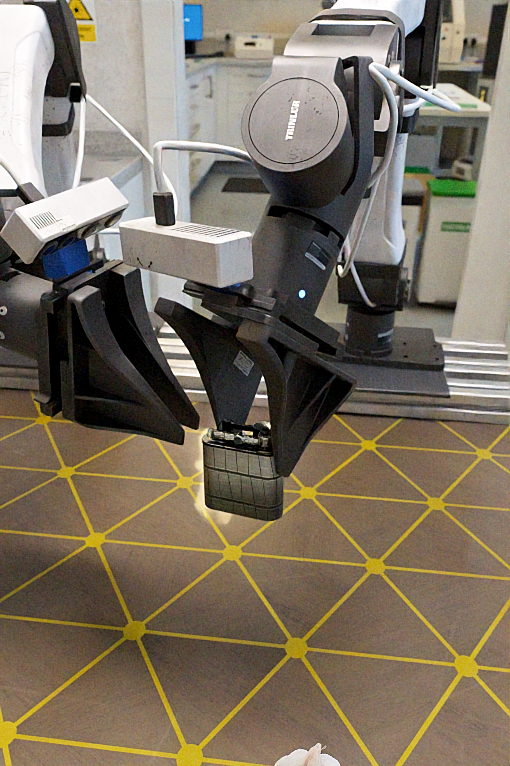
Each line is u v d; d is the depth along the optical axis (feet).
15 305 1.504
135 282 1.519
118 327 1.553
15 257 1.702
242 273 1.150
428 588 1.951
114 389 1.512
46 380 1.494
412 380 2.742
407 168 13.952
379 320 2.768
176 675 1.683
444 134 19.770
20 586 1.935
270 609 1.874
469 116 10.072
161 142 1.186
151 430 1.530
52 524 2.170
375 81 1.357
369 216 2.442
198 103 15.748
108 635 1.788
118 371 1.444
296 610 1.872
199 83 15.723
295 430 1.436
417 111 2.217
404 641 1.785
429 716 1.595
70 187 2.495
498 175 5.923
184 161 5.935
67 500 2.277
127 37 5.347
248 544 2.101
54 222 1.316
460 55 16.929
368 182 1.427
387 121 1.370
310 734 1.551
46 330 1.421
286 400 1.340
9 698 1.621
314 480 2.394
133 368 1.473
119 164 5.386
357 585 1.957
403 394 2.668
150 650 1.748
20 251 1.312
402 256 2.577
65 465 2.452
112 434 2.636
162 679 1.673
